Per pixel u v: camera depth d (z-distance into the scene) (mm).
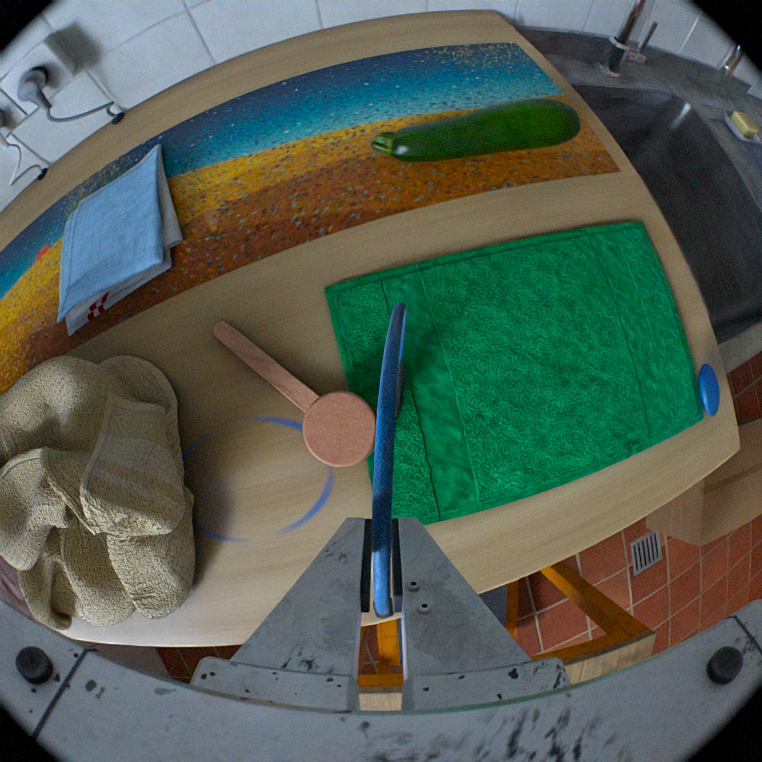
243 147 329
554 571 686
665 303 276
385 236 304
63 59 205
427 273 294
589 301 282
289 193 316
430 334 287
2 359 324
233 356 299
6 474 239
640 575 1118
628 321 277
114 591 247
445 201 306
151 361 305
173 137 342
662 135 546
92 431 246
